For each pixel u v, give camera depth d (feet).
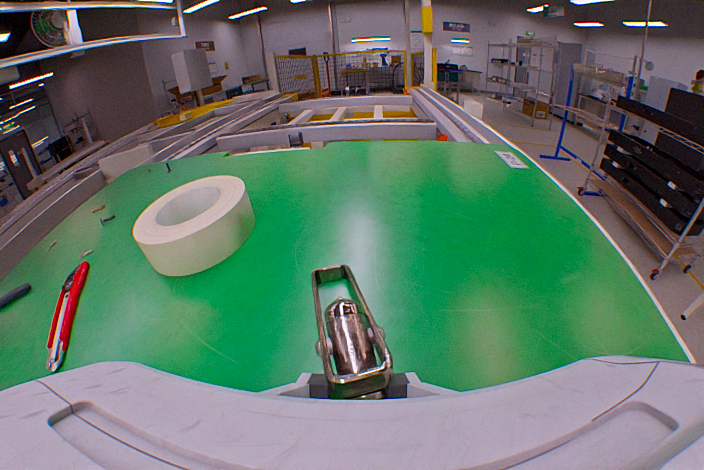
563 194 0.841
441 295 0.541
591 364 0.172
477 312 0.489
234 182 0.844
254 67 24.458
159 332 0.493
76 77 11.584
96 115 13.803
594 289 0.457
